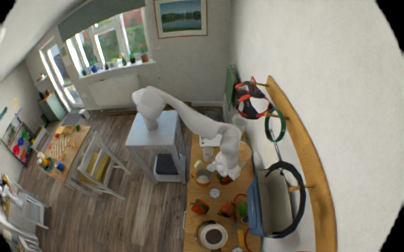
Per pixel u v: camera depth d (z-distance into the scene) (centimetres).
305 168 31.7
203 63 188.1
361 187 10.4
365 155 11.1
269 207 47.0
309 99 32.3
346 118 17.6
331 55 19.1
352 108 15.4
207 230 40.4
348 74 14.9
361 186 10.4
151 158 178.9
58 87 220.0
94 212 121.4
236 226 57.1
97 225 110.3
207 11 128.0
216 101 240.5
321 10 15.2
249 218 42.4
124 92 216.0
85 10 99.5
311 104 31.5
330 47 18.4
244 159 70.4
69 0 55.8
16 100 118.8
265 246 45.8
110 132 214.4
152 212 130.3
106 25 145.2
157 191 147.8
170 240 109.2
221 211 59.6
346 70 15.3
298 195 34.4
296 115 38.7
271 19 45.5
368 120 10.6
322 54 22.4
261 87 72.4
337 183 18.5
